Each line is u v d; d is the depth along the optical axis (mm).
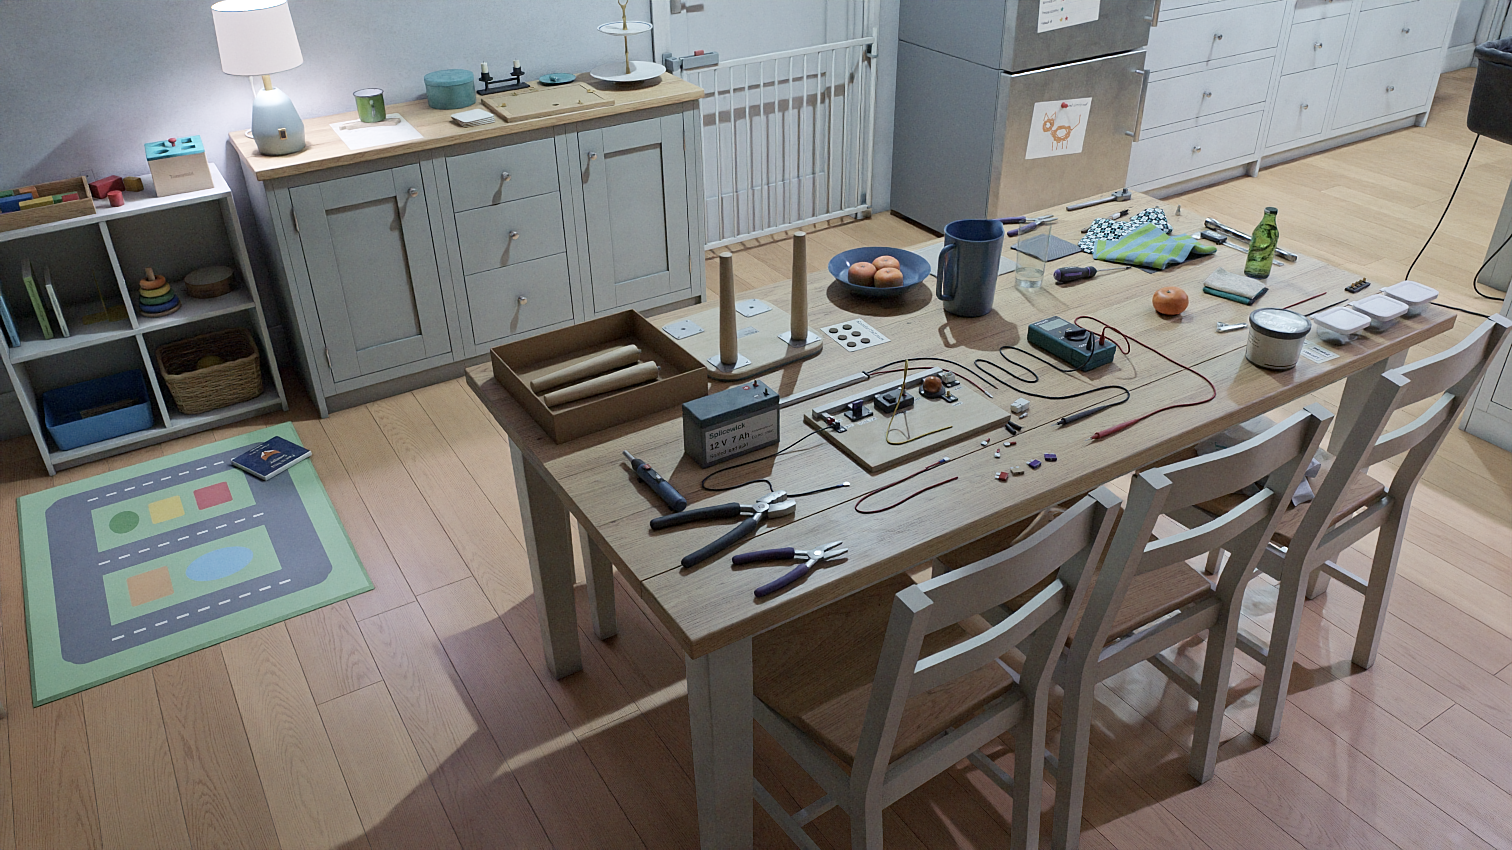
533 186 3480
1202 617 2004
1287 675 2213
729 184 4491
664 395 1985
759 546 1659
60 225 2935
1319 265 2487
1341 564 2765
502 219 3474
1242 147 5011
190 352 3517
